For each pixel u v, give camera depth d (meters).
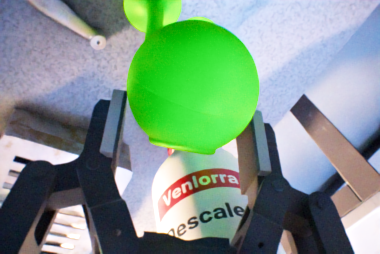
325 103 1.519
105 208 0.119
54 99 0.264
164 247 0.121
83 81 0.260
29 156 0.247
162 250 0.120
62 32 0.238
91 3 0.232
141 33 0.249
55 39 0.240
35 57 0.244
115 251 0.111
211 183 0.213
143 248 0.119
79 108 0.272
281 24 0.267
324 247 0.132
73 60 0.250
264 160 0.154
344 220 0.393
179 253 0.120
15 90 0.254
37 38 0.237
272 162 0.159
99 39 0.233
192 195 0.208
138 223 0.356
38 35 0.236
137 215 0.350
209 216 0.193
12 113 0.259
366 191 0.393
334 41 0.285
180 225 0.198
